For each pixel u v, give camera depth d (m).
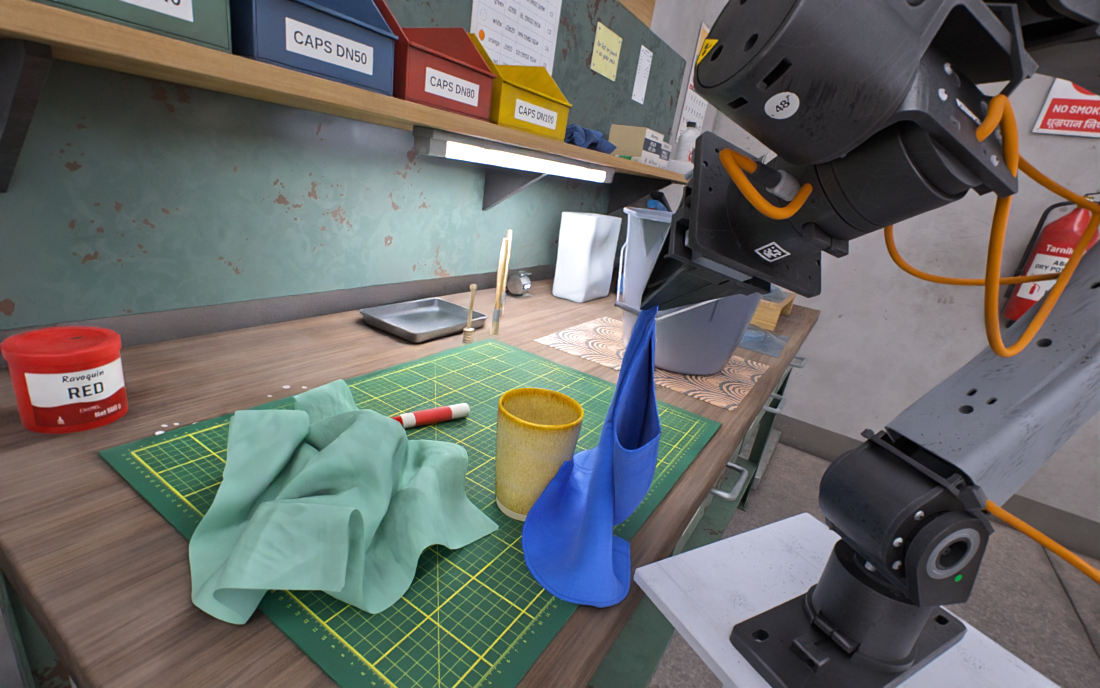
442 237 1.091
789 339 1.333
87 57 0.450
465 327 0.931
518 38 1.093
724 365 0.956
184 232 0.680
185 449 0.505
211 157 0.680
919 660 0.349
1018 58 0.197
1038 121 1.920
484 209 1.168
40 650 0.707
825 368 2.507
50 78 0.533
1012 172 0.216
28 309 0.574
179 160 0.651
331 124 0.805
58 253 0.581
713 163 0.283
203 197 0.686
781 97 0.186
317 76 0.525
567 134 1.064
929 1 0.183
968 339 2.180
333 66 0.536
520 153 0.876
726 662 0.336
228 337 0.789
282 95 0.536
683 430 0.717
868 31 0.175
